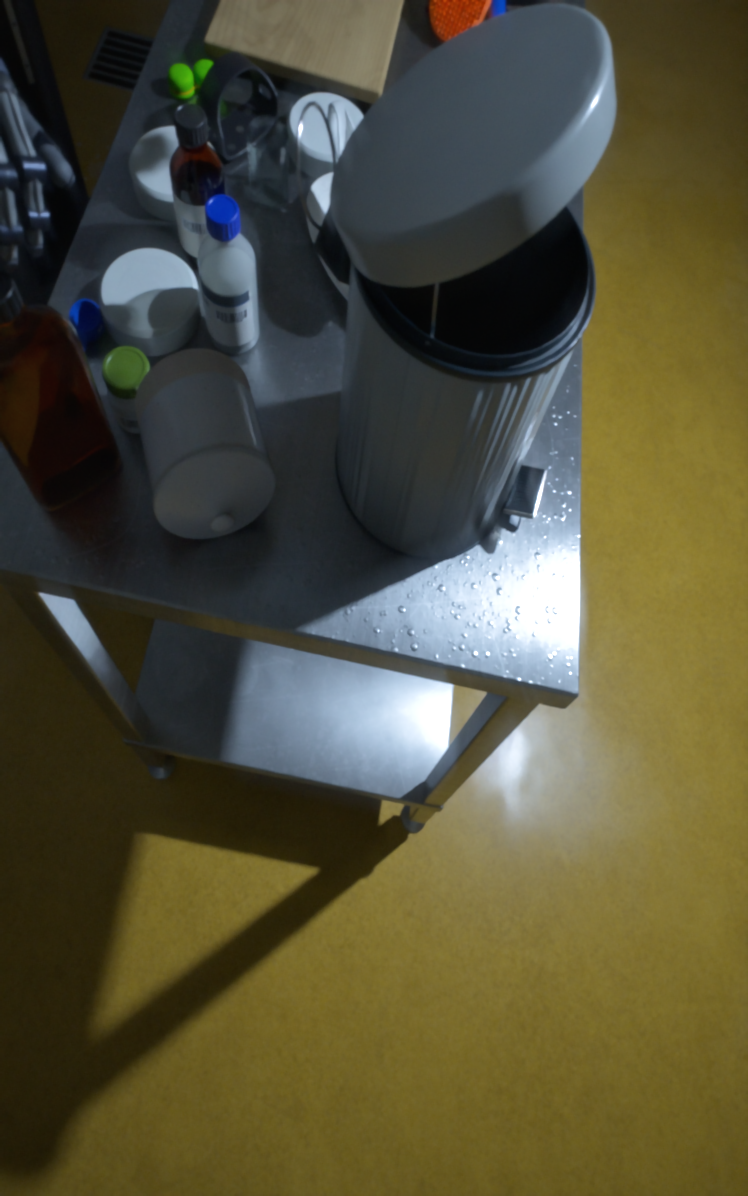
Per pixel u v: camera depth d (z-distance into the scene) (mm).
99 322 723
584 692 1628
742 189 2400
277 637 662
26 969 1278
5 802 1377
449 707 1317
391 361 501
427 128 451
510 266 612
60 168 464
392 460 583
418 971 1363
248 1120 1238
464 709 1574
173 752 1224
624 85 2532
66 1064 1233
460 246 398
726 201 2364
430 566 693
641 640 1699
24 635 1504
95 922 1320
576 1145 1290
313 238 805
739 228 2321
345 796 1468
